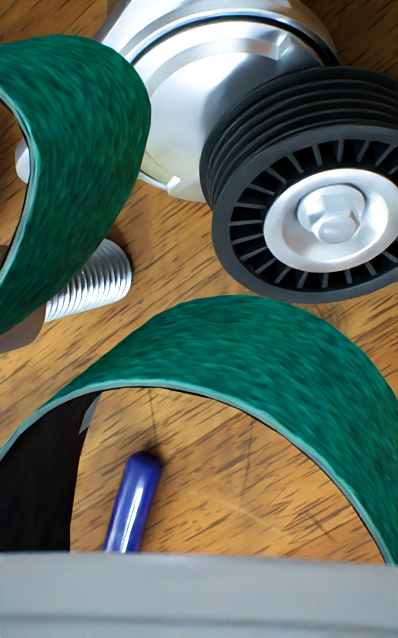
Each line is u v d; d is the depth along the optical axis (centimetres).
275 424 21.2
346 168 36.5
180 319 25.0
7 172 49.3
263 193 37.6
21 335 42.8
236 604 6.9
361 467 22.2
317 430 21.9
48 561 7.4
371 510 21.5
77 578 7.1
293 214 38.0
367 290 39.9
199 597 7.0
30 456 24.3
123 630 6.7
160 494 48.1
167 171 38.9
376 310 42.1
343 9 40.9
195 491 47.3
